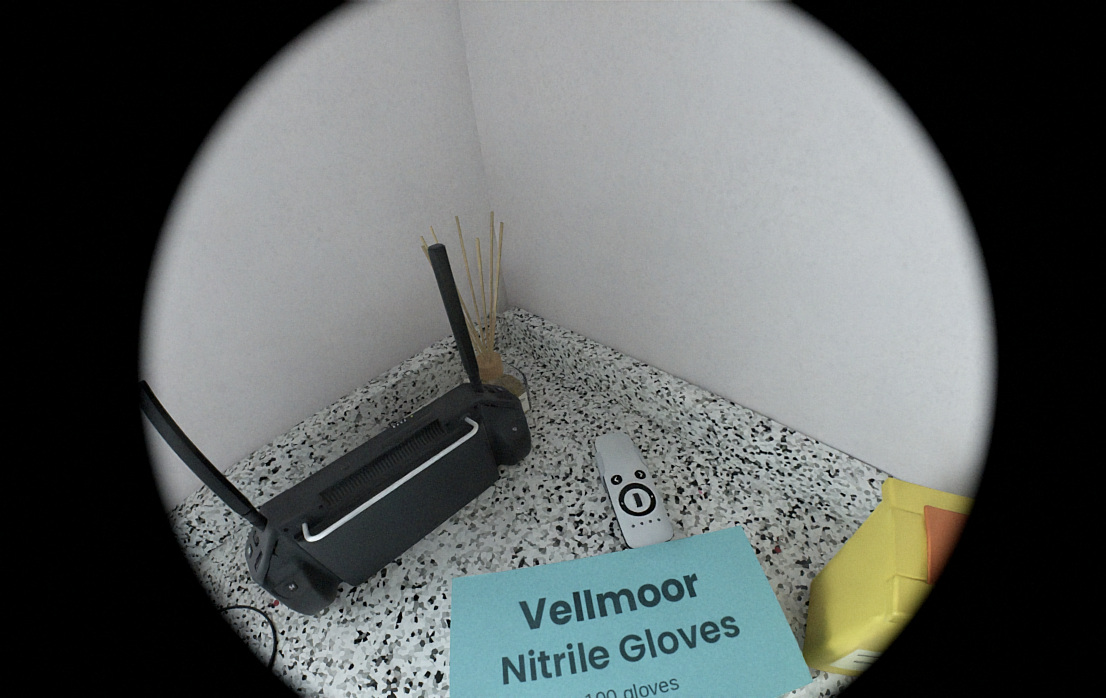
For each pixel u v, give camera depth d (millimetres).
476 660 219
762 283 308
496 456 391
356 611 301
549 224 439
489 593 253
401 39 322
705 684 201
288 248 332
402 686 255
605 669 213
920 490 201
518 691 205
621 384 456
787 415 358
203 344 303
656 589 249
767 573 309
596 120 327
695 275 347
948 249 202
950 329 224
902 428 283
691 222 322
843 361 293
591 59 296
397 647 279
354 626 291
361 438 445
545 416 473
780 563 314
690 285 356
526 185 429
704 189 298
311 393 406
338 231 362
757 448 365
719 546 269
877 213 224
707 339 376
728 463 402
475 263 512
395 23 310
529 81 348
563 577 260
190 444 189
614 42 276
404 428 314
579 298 472
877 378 279
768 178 261
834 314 280
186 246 262
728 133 262
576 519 364
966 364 224
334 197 346
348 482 282
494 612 243
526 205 447
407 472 298
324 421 404
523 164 414
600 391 494
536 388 514
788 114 229
